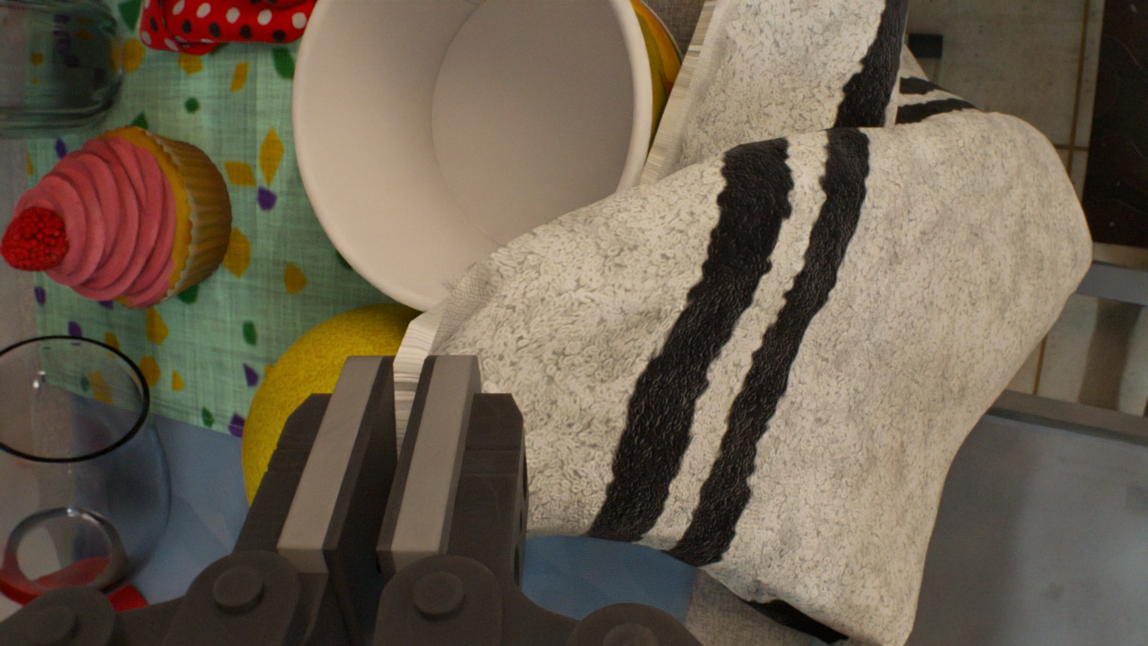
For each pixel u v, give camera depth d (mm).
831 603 208
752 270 162
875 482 211
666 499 168
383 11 227
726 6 194
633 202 151
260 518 98
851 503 204
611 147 245
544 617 87
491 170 261
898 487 220
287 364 241
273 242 310
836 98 218
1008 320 236
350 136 236
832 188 178
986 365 235
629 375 151
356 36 226
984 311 226
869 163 188
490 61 255
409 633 79
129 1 320
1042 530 271
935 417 226
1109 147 925
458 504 100
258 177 307
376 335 235
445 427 105
